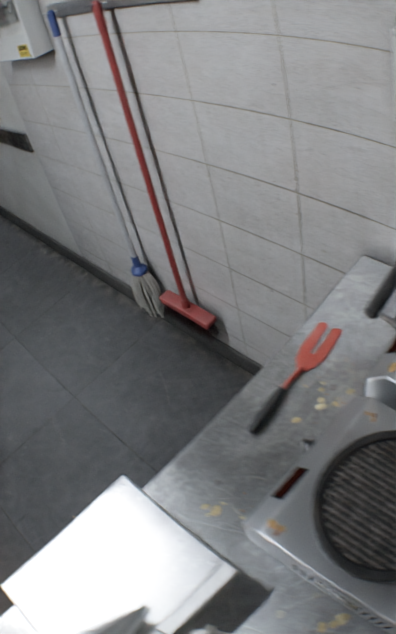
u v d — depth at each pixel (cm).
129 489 65.5
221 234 144.0
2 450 189.5
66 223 240.5
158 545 58.5
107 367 212.0
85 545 59.9
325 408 78.6
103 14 102.6
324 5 67.7
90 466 177.7
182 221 155.3
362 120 80.9
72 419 195.3
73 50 129.7
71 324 236.2
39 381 213.8
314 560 49.8
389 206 90.4
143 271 191.7
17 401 207.6
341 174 94.4
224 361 201.8
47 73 150.4
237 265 149.2
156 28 100.2
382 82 71.6
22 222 302.3
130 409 193.8
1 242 307.8
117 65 114.2
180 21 93.6
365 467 55.2
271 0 74.2
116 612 51.9
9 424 199.0
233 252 145.9
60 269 270.2
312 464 60.0
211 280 168.2
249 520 57.8
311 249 118.3
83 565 57.6
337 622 52.3
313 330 90.4
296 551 51.2
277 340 162.5
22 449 188.4
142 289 196.5
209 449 77.8
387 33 63.5
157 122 127.7
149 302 199.2
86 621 51.2
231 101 102.3
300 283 131.4
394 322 66.0
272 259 133.6
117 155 156.1
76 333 231.0
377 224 96.2
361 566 46.1
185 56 101.3
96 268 248.7
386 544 47.3
